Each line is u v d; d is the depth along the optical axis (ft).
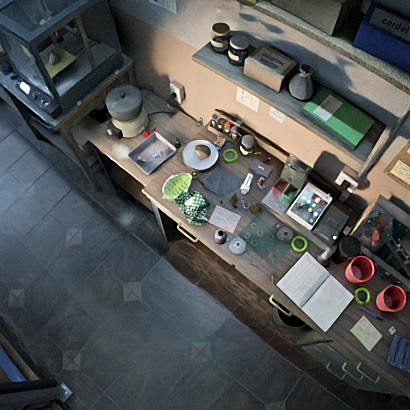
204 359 6.539
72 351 6.597
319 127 3.590
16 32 4.396
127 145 6.231
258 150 5.527
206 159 5.437
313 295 4.528
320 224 4.662
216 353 6.585
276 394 6.219
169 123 6.426
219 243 4.867
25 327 6.784
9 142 8.818
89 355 6.569
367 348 4.209
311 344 5.692
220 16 4.115
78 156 6.729
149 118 6.485
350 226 4.955
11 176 8.358
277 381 6.325
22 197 8.096
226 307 6.971
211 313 6.923
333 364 5.557
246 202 5.070
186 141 6.247
